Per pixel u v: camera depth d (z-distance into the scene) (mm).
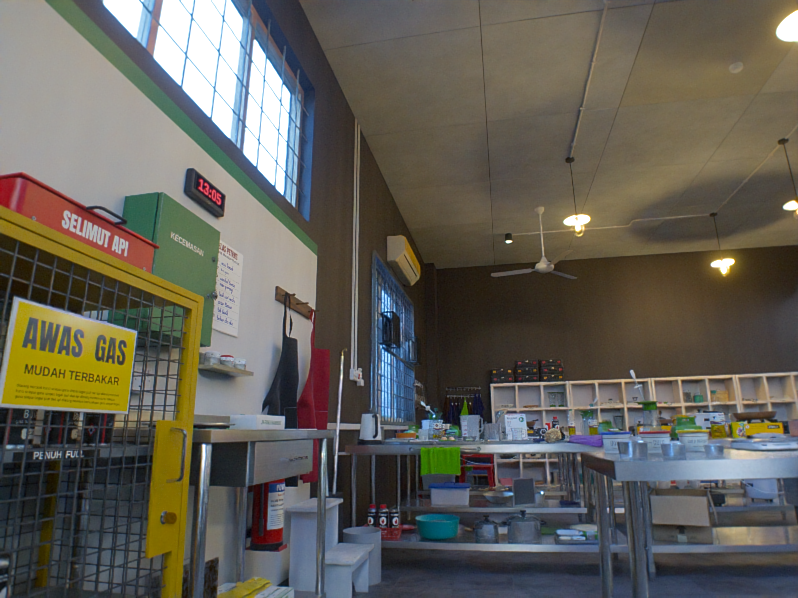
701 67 3997
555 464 7921
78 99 1459
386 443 3314
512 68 4039
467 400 8448
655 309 8215
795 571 2848
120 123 1634
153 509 1090
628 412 7899
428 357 8385
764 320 7837
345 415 3876
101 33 1558
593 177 5831
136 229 1600
